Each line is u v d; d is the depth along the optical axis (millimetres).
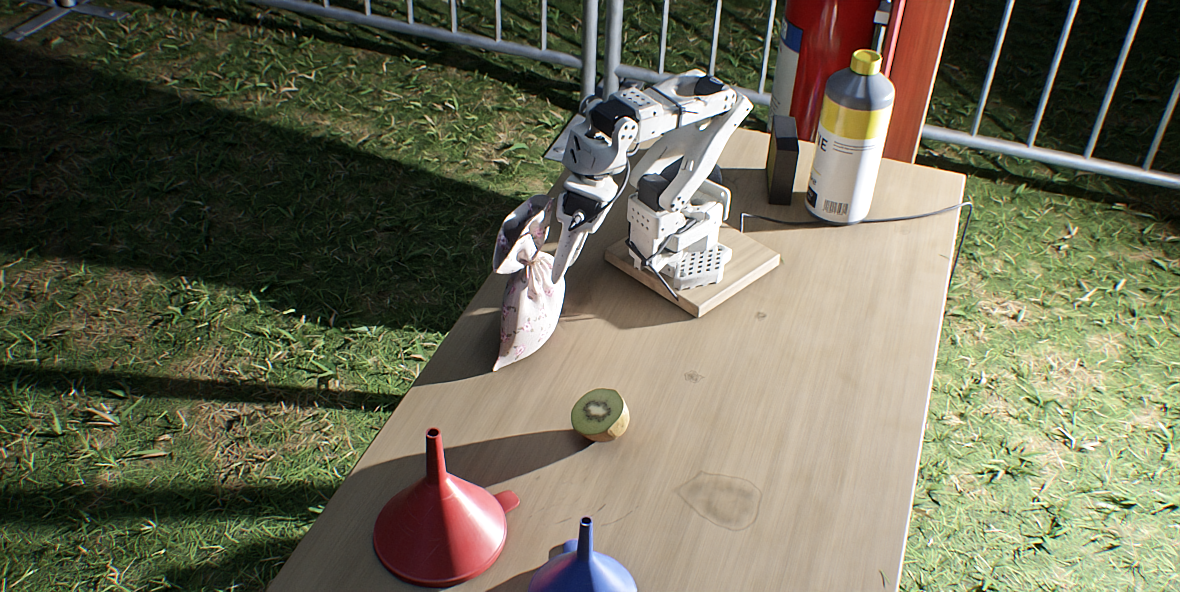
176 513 1738
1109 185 2617
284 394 1953
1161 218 2516
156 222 2335
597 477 1037
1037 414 1997
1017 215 2499
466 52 3002
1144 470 1883
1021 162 2668
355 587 930
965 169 2644
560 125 2707
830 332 1216
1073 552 1755
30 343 2028
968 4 3371
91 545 1684
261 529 1721
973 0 3417
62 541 1666
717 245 1277
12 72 2805
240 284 2182
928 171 1487
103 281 2175
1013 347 2136
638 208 1179
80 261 2221
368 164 2546
